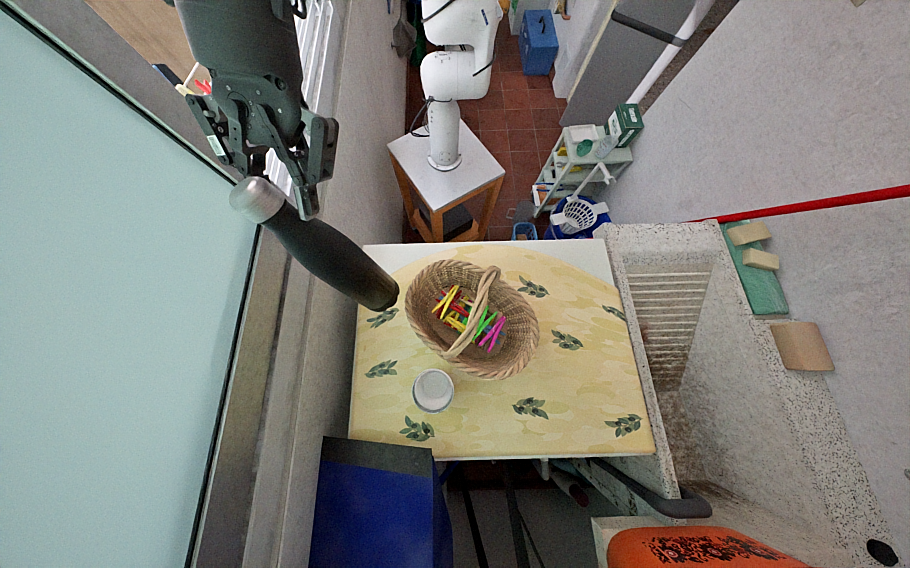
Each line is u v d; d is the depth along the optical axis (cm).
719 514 58.4
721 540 44.0
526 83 188.9
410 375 50.6
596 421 47.9
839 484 50.6
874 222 49.2
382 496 41.1
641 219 107.3
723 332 66.1
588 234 141.0
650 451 46.1
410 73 193.0
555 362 51.1
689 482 72.1
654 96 184.0
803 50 58.2
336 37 62.7
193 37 17.0
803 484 53.1
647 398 55.3
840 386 54.1
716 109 76.9
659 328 73.2
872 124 49.1
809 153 57.7
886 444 48.6
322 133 21.2
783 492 56.4
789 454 54.9
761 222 64.6
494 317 49.3
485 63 55.4
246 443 32.5
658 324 72.1
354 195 69.6
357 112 74.0
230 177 31.5
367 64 85.6
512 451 46.7
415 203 159.8
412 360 51.5
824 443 52.6
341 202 60.6
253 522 32.3
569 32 162.1
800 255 59.6
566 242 58.8
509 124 177.6
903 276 46.3
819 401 54.9
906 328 46.1
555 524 87.9
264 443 34.6
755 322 59.9
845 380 53.4
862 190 50.5
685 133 86.9
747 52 68.8
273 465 36.2
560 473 105.3
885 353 48.4
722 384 67.3
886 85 47.5
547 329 53.0
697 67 82.2
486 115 180.2
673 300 69.8
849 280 52.5
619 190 120.2
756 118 67.2
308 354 44.4
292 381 41.3
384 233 103.1
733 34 71.9
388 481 41.4
